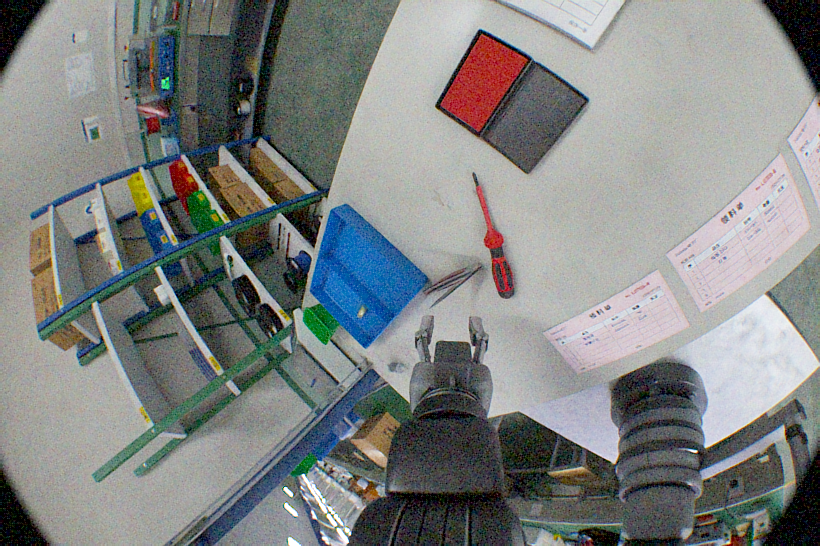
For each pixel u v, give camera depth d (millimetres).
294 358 845
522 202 290
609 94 178
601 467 1067
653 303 237
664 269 216
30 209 706
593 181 230
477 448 91
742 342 210
